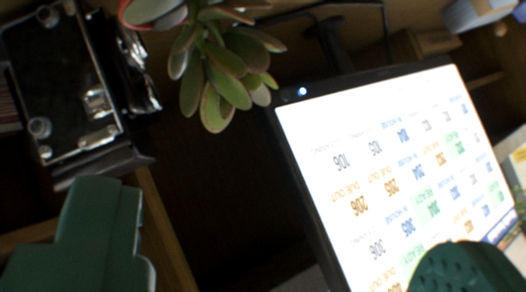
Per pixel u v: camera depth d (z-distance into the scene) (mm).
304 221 602
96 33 400
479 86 1469
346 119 696
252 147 1022
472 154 919
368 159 699
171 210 854
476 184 891
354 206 646
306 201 597
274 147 607
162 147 884
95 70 395
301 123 632
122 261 67
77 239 68
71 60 397
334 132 669
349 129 693
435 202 778
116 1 471
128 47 414
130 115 399
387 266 651
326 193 620
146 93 417
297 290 660
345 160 665
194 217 879
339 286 591
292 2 676
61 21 399
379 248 652
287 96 627
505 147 1268
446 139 869
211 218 902
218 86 300
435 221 761
